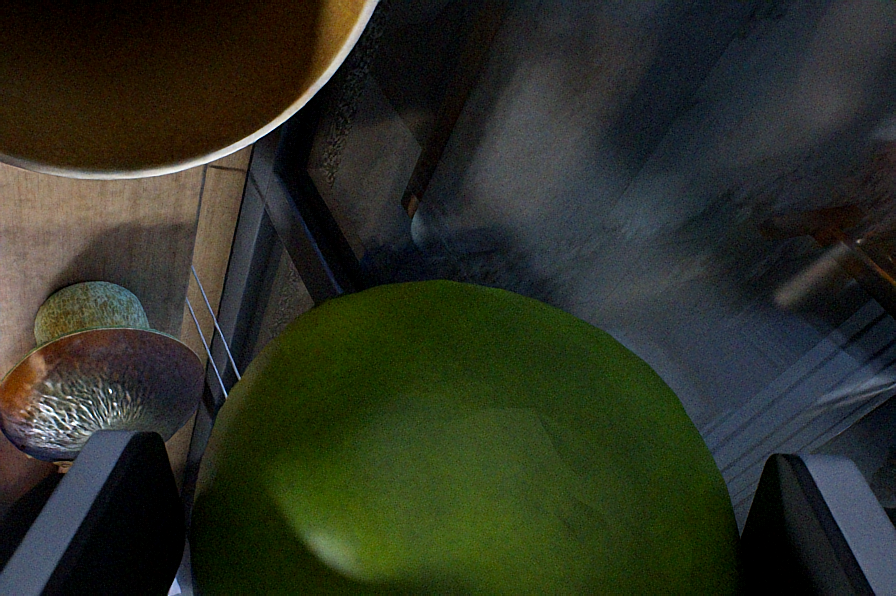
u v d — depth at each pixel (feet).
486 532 0.232
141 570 0.284
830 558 0.225
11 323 1.618
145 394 1.425
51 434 1.396
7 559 0.254
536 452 0.245
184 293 1.793
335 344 0.288
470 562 0.229
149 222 1.560
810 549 0.238
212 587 0.281
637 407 0.270
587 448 0.250
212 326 4.127
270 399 0.287
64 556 0.237
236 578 0.264
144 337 1.409
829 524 0.232
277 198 3.105
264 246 3.471
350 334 0.290
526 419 0.251
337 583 0.237
